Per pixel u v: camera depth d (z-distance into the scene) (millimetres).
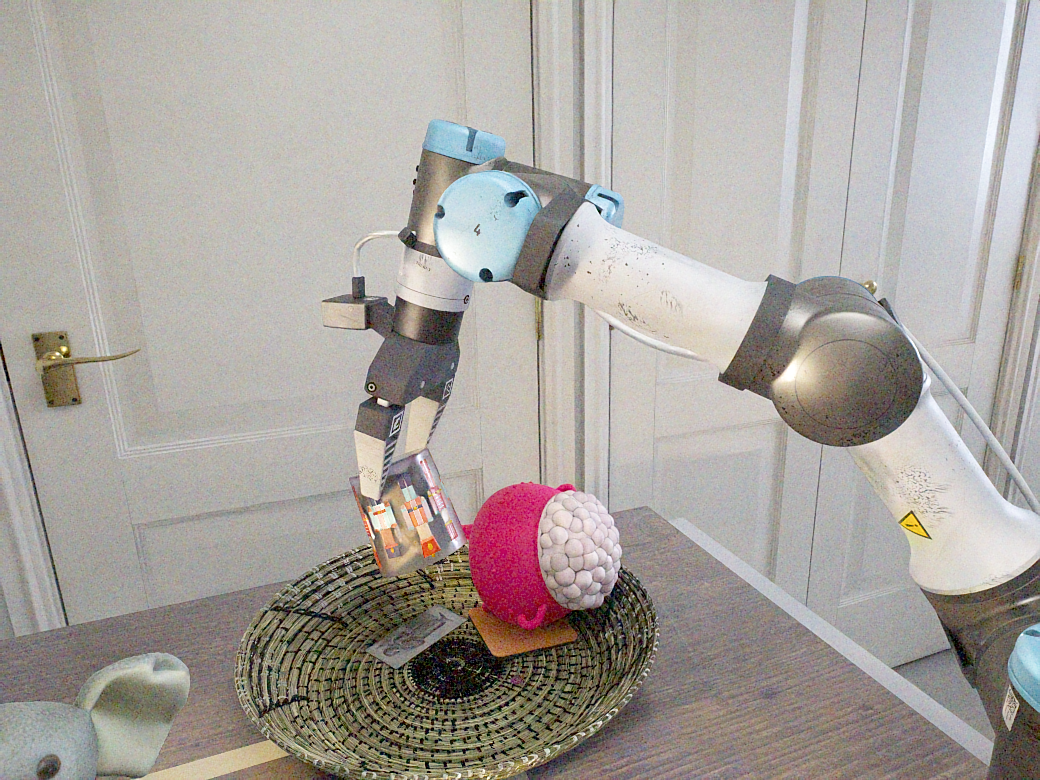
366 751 578
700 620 755
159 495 1022
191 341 986
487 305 1127
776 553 1503
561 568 647
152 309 958
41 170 874
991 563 436
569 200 396
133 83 886
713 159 1207
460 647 709
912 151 1357
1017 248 1526
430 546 591
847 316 350
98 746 425
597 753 580
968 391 1587
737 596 798
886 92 1298
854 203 1337
